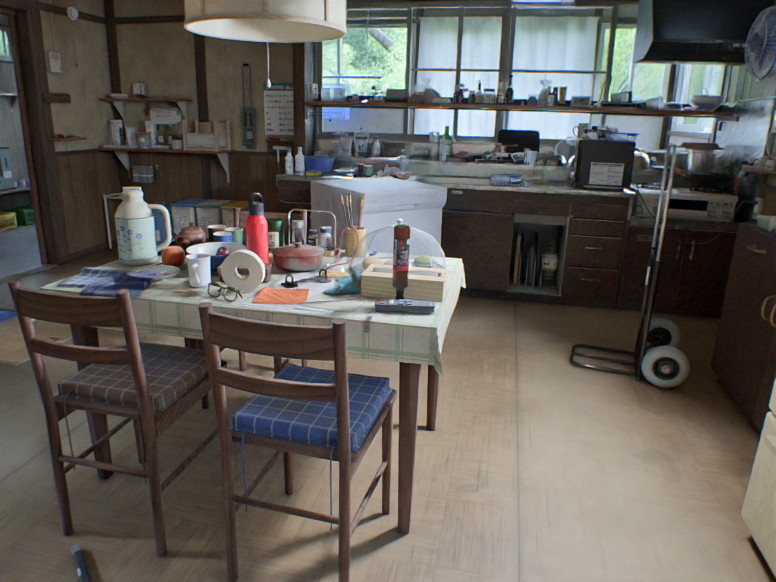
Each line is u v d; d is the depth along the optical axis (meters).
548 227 4.406
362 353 1.555
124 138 5.324
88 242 5.100
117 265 2.021
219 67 4.945
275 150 5.023
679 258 3.738
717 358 2.791
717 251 3.674
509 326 3.605
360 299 1.695
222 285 1.815
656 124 5.658
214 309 1.623
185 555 1.653
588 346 3.261
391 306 1.595
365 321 1.529
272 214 2.674
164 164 5.314
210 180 5.253
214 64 4.947
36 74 4.347
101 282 1.780
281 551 1.683
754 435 2.373
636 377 2.885
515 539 1.755
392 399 1.696
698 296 3.777
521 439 2.320
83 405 1.606
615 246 3.806
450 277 1.973
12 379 2.707
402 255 1.617
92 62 4.941
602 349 3.235
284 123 4.949
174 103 5.126
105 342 3.186
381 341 1.536
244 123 5.001
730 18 3.428
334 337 1.234
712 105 4.050
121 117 5.271
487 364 3.034
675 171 3.662
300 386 1.296
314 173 4.156
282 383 1.303
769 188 3.324
